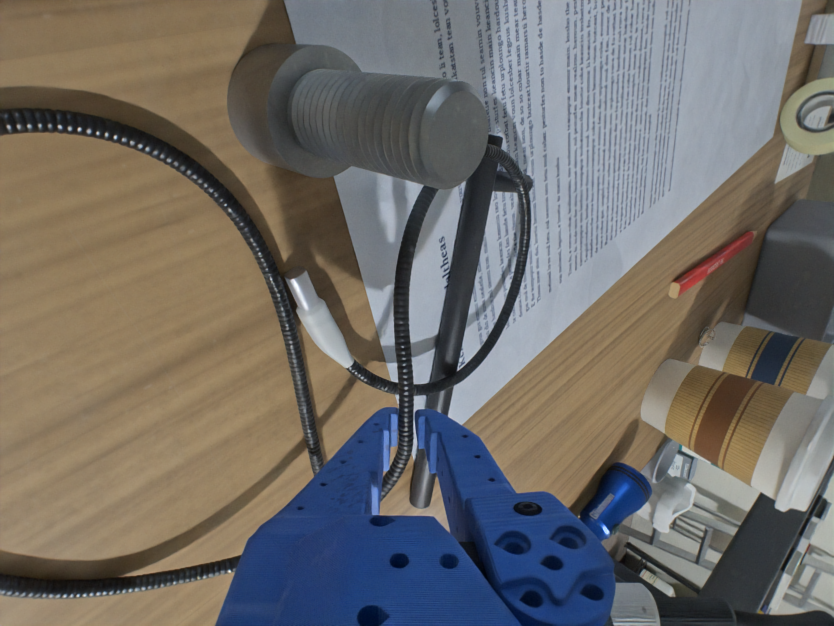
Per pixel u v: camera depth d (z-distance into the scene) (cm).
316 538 9.9
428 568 8.7
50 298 12.1
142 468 15.1
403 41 16.4
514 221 23.4
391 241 18.8
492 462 13.7
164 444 15.3
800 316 54.2
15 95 10.5
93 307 12.8
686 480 281.8
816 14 42.5
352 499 12.2
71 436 13.4
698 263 42.6
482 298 23.7
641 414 45.0
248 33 13.2
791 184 54.7
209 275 14.6
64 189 11.6
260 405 17.2
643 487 41.6
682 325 45.1
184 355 14.8
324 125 11.5
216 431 16.4
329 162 13.6
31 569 13.8
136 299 13.4
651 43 26.5
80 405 13.3
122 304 13.2
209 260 14.4
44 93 10.8
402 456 16.6
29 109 10.5
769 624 9.8
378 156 10.6
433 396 22.5
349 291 18.2
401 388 15.7
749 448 38.2
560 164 24.5
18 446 12.7
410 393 15.8
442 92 9.6
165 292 13.9
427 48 17.1
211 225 14.1
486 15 18.3
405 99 9.9
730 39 32.8
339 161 12.3
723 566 48.6
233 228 14.6
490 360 25.8
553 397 32.2
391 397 21.6
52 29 10.6
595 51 23.4
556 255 26.9
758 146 43.3
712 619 9.8
